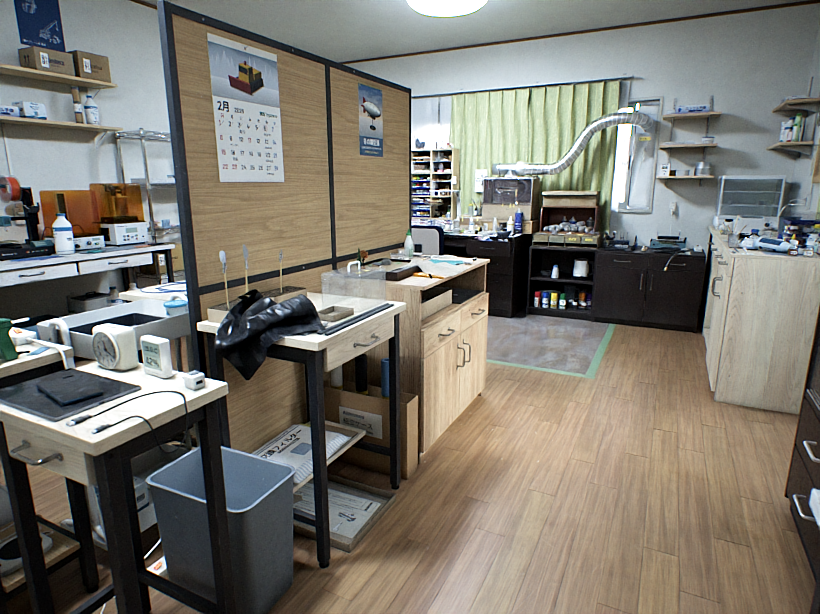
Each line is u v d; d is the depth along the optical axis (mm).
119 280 3711
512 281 4331
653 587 1468
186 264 1522
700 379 3020
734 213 4127
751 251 2645
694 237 4338
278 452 1757
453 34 4497
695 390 2861
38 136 3147
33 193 3155
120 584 926
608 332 3979
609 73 4375
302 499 1881
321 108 1997
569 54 4484
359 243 2343
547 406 2664
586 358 3392
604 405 2673
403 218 2704
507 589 1464
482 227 4565
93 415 925
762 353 2573
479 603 1415
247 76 1638
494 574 1520
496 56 4766
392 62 5241
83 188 3419
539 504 1851
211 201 1566
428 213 4995
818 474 1494
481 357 2672
